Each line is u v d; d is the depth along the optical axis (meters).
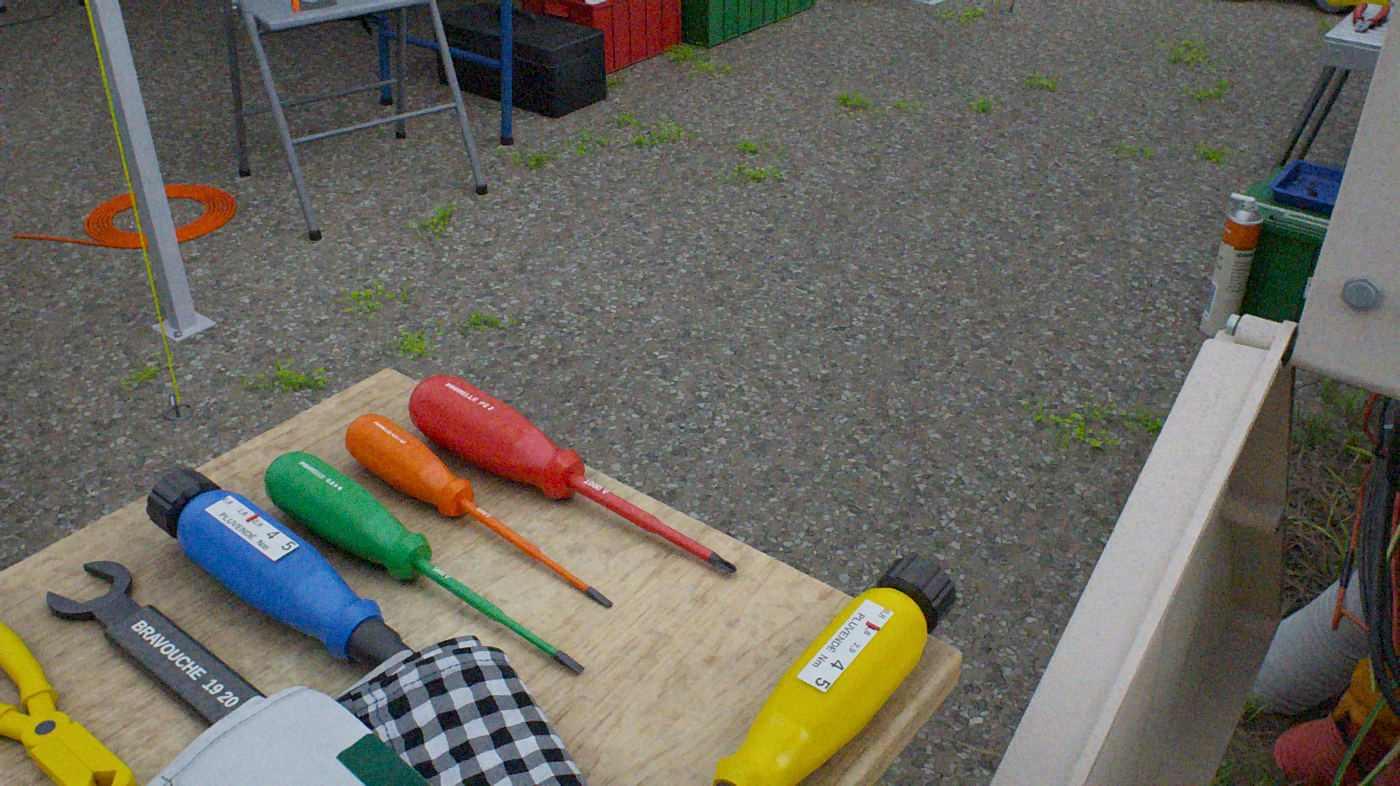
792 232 2.837
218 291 2.590
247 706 0.493
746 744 0.465
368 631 0.516
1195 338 2.446
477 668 0.491
